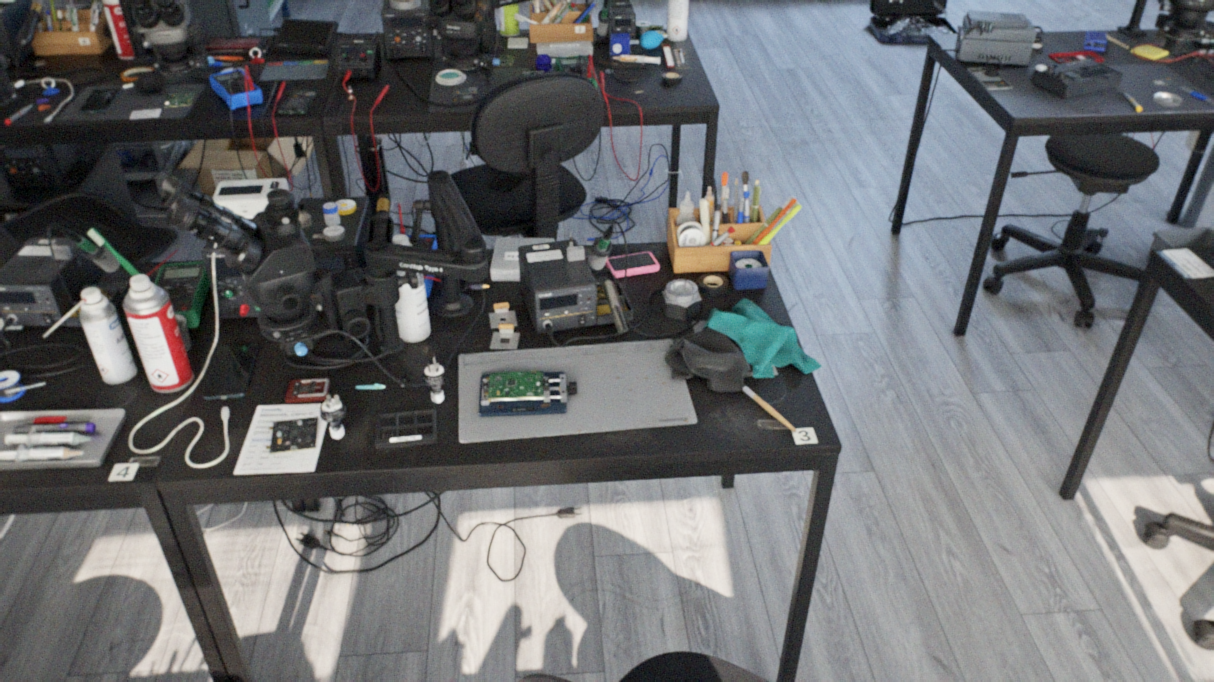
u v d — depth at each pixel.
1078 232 3.210
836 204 3.801
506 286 1.988
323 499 2.523
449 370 1.766
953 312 3.210
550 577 2.319
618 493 2.543
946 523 2.460
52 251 1.723
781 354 1.800
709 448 1.601
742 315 1.868
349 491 1.584
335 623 2.212
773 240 3.580
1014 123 2.672
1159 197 3.852
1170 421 2.775
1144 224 3.680
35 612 2.235
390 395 1.709
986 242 2.897
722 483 2.553
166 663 2.127
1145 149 3.065
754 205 2.062
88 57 3.019
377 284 1.635
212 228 1.424
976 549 2.392
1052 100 2.756
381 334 1.823
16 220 2.629
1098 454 2.665
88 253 1.883
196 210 1.406
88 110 2.668
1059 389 2.890
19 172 2.815
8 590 2.285
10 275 1.826
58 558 2.363
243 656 1.832
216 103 2.735
